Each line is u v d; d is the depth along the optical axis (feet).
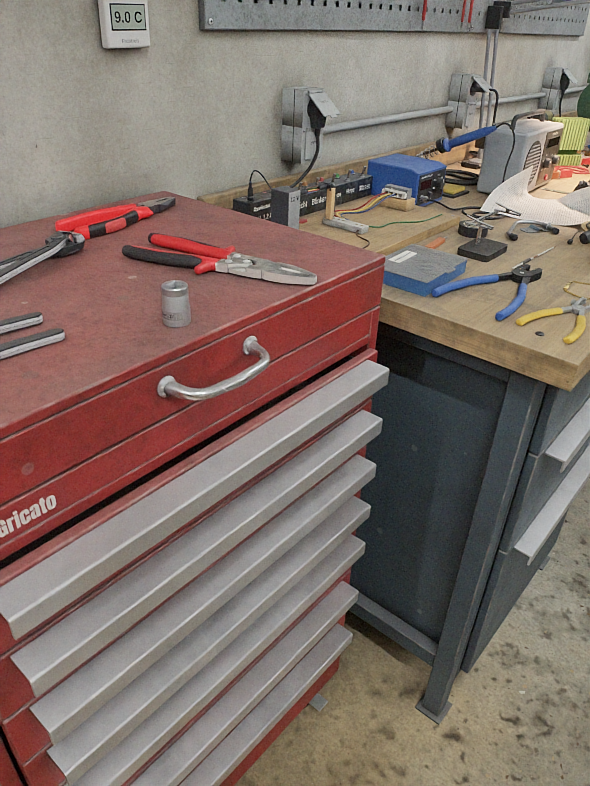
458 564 3.671
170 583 1.930
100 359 1.731
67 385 1.609
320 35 3.851
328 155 4.364
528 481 3.171
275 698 3.165
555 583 5.247
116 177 3.125
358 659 4.582
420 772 3.889
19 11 2.471
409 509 3.764
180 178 3.440
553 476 3.688
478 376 3.071
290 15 3.539
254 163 3.837
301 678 3.266
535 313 2.815
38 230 2.683
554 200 4.670
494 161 4.589
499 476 3.060
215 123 3.481
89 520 1.747
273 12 3.435
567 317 2.858
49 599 1.546
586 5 6.801
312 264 2.416
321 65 3.962
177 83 3.188
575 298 3.056
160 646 2.021
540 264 3.459
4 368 1.673
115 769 2.139
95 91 2.861
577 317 2.808
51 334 1.787
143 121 3.121
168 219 2.864
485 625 3.849
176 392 1.792
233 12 3.229
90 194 3.048
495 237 3.849
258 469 2.077
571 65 7.219
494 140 4.526
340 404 2.352
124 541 1.702
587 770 3.909
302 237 2.695
